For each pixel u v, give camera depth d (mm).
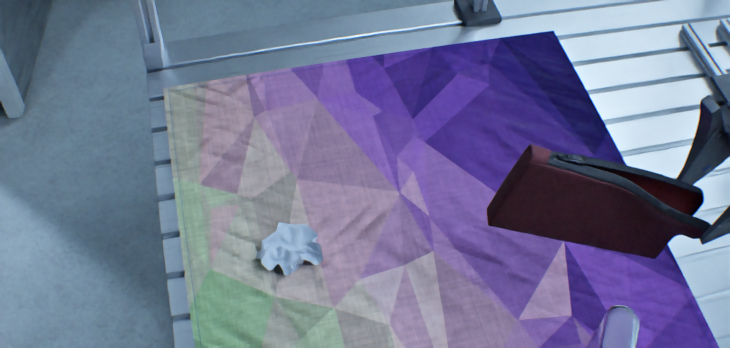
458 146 1095
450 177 1063
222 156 1075
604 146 1102
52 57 2242
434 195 1044
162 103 1131
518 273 977
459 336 925
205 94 1142
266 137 1096
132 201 1947
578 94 1160
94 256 1849
